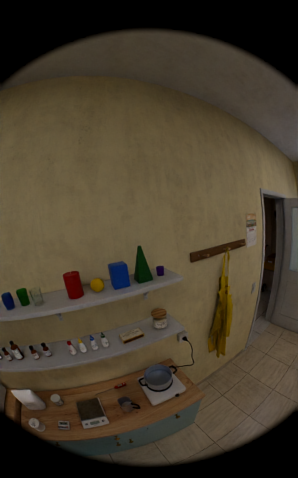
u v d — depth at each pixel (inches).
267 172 54.06
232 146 42.02
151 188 32.11
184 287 39.05
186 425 29.38
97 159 26.69
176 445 23.00
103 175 27.70
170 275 29.53
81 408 21.78
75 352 23.84
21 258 23.07
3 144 17.51
